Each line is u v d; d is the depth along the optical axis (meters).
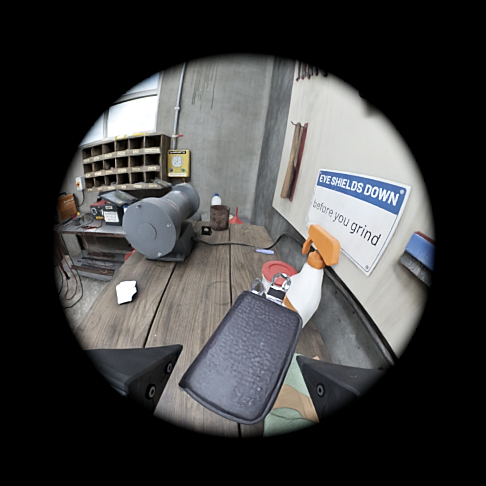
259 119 1.004
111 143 0.834
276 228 0.725
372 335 0.156
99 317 0.247
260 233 0.826
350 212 0.241
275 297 0.121
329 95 0.240
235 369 0.063
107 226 0.947
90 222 0.971
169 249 0.400
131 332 0.250
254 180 1.294
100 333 0.215
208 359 0.067
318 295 0.250
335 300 0.290
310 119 0.353
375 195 0.180
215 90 0.831
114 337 0.223
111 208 0.890
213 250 0.608
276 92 0.701
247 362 0.066
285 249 0.603
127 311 0.292
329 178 0.300
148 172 1.023
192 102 0.866
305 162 0.413
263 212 0.991
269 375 0.060
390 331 0.132
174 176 1.130
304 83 0.338
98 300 0.286
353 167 0.225
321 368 0.055
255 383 0.057
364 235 0.207
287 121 0.574
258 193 1.177
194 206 0.663
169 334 0.274
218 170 1.217
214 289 0.421
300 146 0.437
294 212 0.495
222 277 0.472
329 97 0.243
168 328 0.287
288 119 0.519
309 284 0.248
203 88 0.808
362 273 0.209
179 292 0.388
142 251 0.393
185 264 0.502
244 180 1.287
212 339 0.078
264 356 0.069
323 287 0.341
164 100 0.811
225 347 0.073
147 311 0.310
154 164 1.020
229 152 1.142
